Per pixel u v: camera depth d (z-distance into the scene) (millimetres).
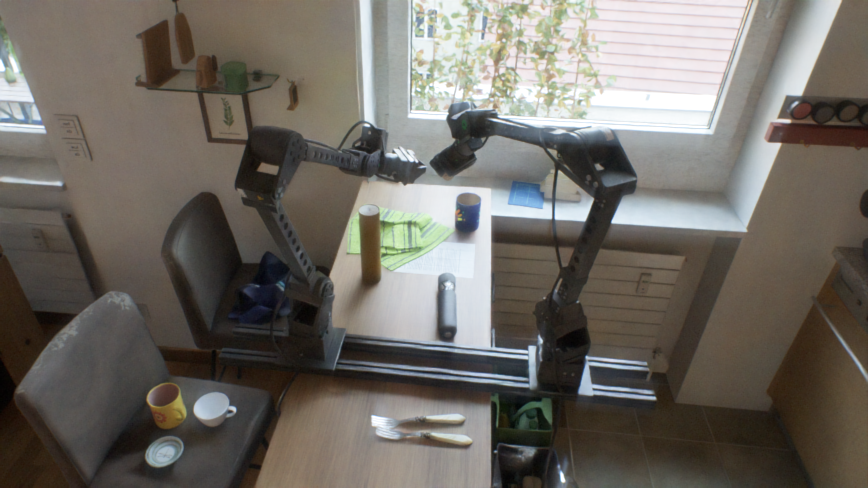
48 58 2029
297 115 2061
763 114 2087
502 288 2533
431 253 1799
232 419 1742
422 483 1179
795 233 2144
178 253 1885
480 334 1521
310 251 2403
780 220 2120
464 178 2407
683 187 2356
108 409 1655
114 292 1686
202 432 1704
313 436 1263
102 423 1632
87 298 2804
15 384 2555
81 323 1587
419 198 2057
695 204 2275
